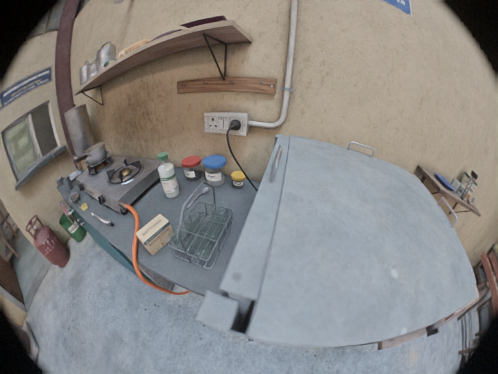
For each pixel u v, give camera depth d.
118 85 0.565
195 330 0.763
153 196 0.620
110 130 0.794
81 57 0.386
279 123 0.540
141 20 0.304
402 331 0.067
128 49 0.319
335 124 0.498
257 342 0.735
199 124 0.644
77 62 0.409
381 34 0.207
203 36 0.282
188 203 0.604
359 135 0.489
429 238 0.161
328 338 0.087
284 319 0.105
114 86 0.570
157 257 0.406
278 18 0.300
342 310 0.106
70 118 0.508
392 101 0.355
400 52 0.215
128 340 0.553
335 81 0.402
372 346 0.562
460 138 0.234
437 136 0.319
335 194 0.248
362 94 0.393
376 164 0.389
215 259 0.425
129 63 0.386
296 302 0.118
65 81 0.460
